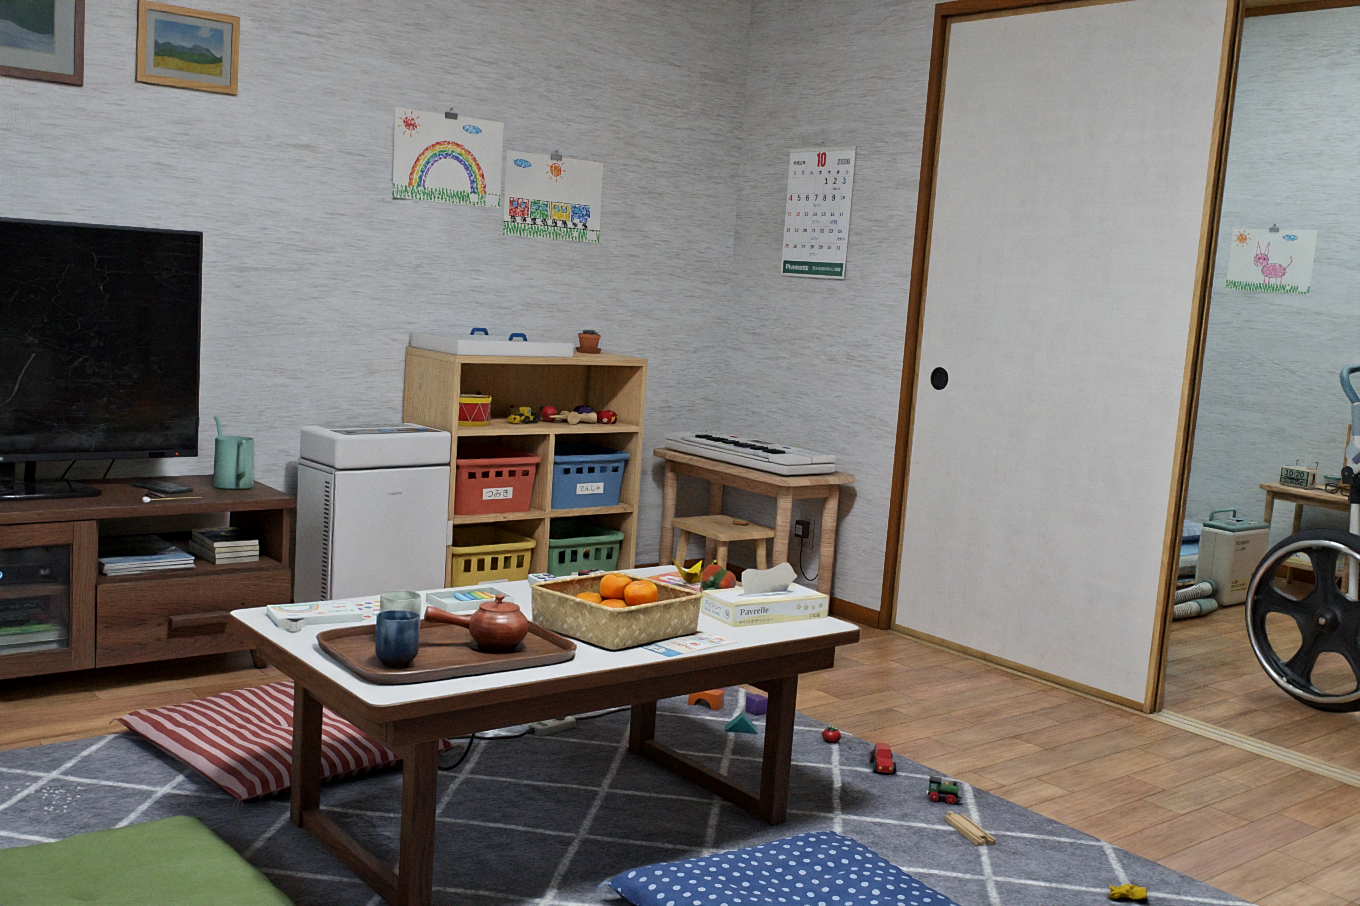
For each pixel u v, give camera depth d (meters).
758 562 4.448
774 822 2.723
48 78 3.374
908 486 4.311
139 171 3.561
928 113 4.162
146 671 3.434
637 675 2.350
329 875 2.368
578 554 4.286
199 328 3.457
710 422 4.951
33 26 3.338
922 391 4.254
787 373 4.695
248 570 3.425
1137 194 3.641
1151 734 3.495
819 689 3.688
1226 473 5.926
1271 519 5.415
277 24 3.734
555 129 4.350
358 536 3.732
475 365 4.267
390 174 4.013
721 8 4.701
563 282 4.456
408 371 4.104
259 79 3.725
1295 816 2.984
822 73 4.519
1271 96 5.715
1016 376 3.970
